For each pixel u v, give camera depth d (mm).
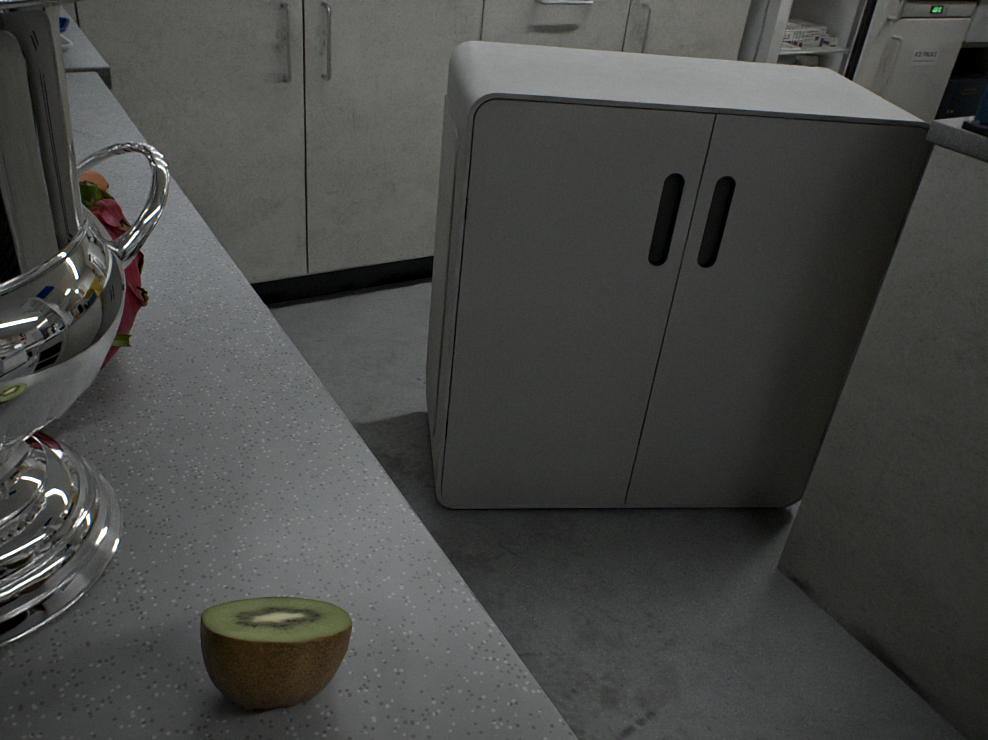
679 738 1413
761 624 1640
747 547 1818
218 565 408
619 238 1517
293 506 447
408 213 2503
